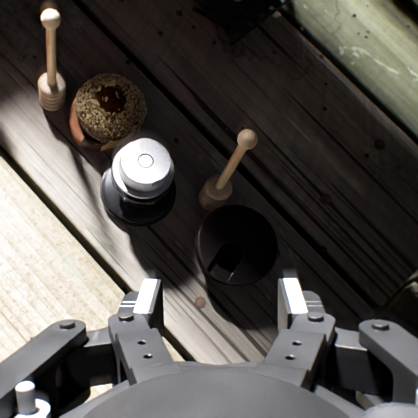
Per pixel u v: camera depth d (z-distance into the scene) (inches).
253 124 21.12
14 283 18.66
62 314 18.56
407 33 22.92
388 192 20.94
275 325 19.16
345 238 20.28
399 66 22.46
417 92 22.22
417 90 22.24
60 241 19.20
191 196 20.09
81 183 19.80
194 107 21.06
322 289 19.67
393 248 20.37
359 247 20.25
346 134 21.41
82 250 19.20
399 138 21.60
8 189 19.50
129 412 4.62
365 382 7.88
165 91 21.39
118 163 18.37
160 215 19.41
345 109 21.70
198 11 22.04
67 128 20.30
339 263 20.04
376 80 22.17
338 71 22.13
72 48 21.18
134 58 21.56
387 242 20.41
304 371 6.30
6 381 7.03
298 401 4.64
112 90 19.68
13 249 18.96
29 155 19.88
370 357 7.77
